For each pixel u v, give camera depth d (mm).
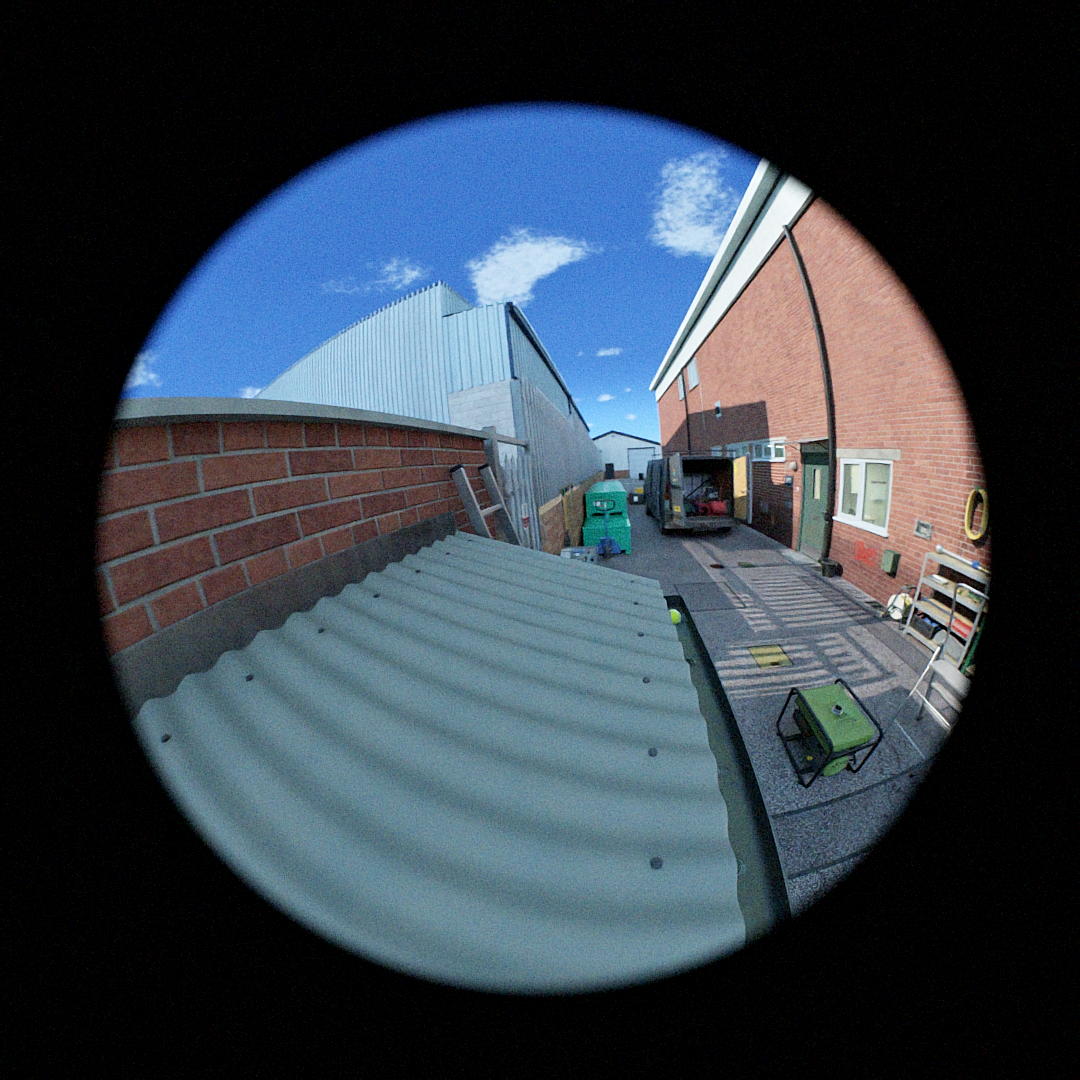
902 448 1829
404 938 106
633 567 5209
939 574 1399
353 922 101
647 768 372
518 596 868
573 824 282
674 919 143
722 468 6610
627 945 120
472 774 328
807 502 4337
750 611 3118
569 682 561
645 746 409
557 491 4211
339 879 143
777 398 4701
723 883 177
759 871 210
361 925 101
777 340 4036
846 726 943
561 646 668
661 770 368
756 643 2508
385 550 855
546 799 310
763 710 1698
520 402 2632
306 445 568
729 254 4113
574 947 122
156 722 153
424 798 271
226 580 374
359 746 319
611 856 229
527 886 195
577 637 699
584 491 7846
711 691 658
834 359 2658
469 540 1204
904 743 801
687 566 4913
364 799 249
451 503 1289
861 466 2685
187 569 292
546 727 428
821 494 3857
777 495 5426
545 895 185
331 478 655
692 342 9104
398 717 382
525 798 310
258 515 453
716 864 201
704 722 461
